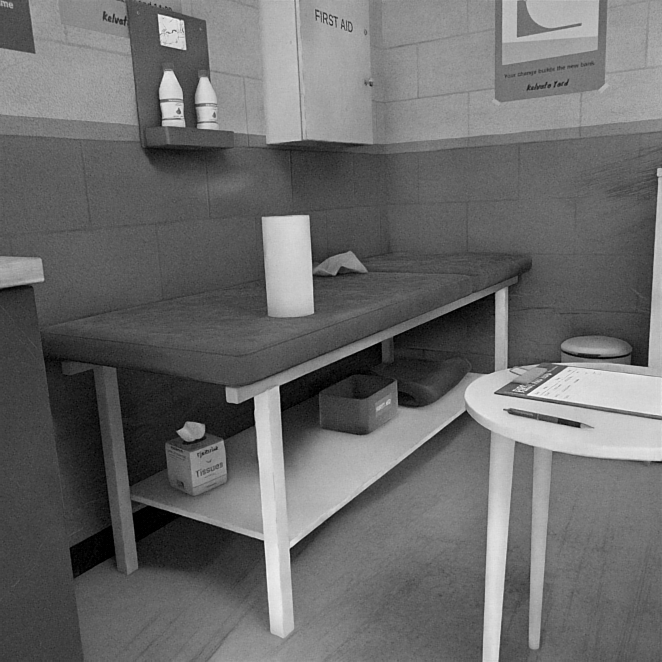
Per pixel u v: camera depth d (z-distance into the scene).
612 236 2.575
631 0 2.390
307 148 2.514
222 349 1.262
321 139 2.289
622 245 2.562
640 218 2.510
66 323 1.598
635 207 2.512
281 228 1.490
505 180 2.756
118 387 1.844
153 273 1.920
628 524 1.909
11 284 0.913
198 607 1.614
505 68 2.669
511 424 0.991
